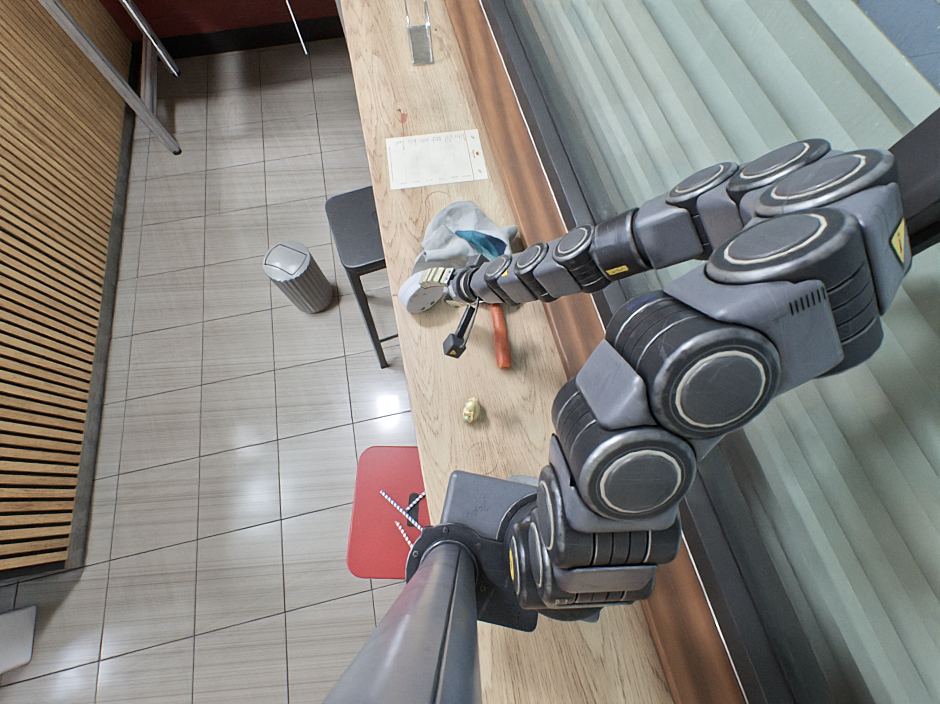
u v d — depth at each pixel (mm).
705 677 491
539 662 522
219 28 2242
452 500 420
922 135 216
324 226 1899
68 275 1506
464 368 669
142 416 1563
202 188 1980
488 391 655
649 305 197
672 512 198
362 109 892
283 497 1455
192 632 1305
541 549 251
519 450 620
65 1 1790
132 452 1513
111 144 1878
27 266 1369
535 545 260
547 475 231
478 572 389
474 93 893
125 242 1860
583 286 378
